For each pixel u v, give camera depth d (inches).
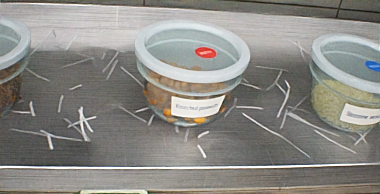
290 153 18.21
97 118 18.52
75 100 19.30
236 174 17.41
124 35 24.46
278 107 20.74
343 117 19.18
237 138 18.59
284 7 26.89
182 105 17.72
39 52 22.07
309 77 23.28
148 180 16.96
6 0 24.23
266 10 26.86
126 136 17.85
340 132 19.76
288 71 23.50
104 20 24.51
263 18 25.77
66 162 16.27
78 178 16.43
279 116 20.18
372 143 19.39
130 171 16.57
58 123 17.95
